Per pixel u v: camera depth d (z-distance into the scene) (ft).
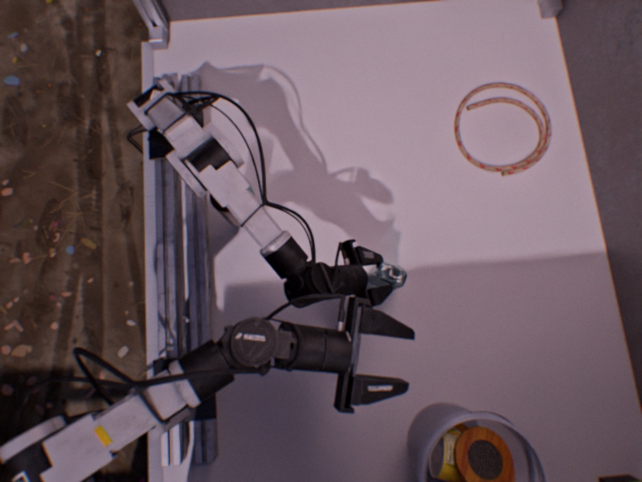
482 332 2.969
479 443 2.258
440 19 3.423
